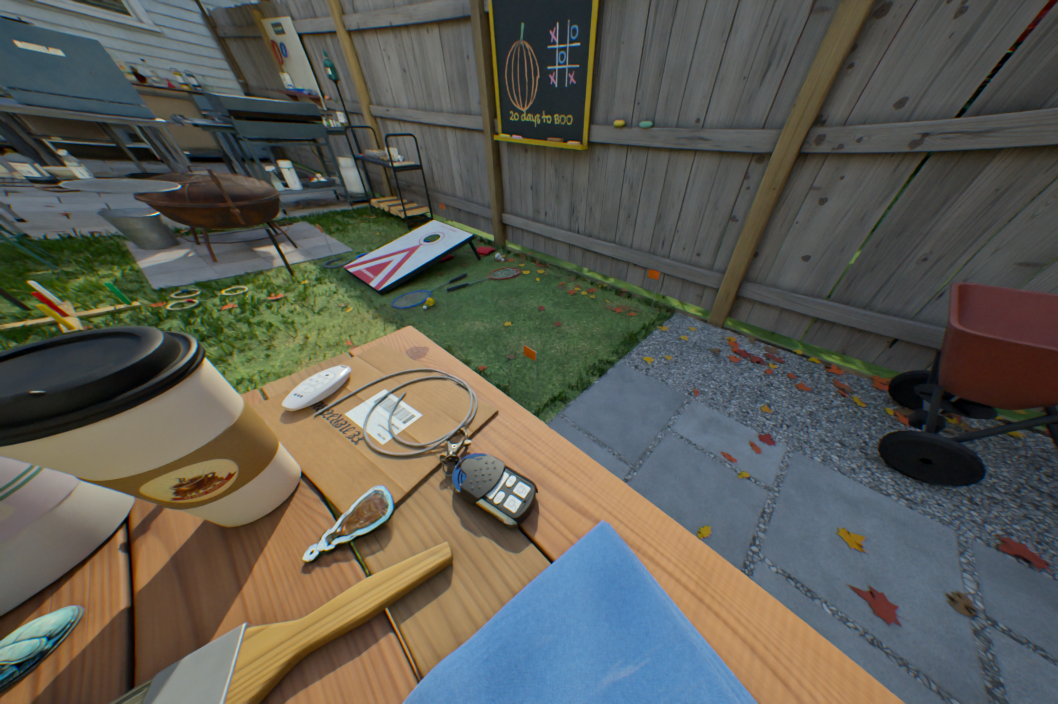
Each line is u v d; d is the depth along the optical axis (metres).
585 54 2.010
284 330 2.042
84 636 0.253
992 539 1.167
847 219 1.601
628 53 1.905
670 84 1.827
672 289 2.320
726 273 1.951
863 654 0.920
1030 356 1.047
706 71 1.710
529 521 0.296
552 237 2.820
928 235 1.484
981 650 0.959
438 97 3.085
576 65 2.069
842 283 1.708
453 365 0.468
